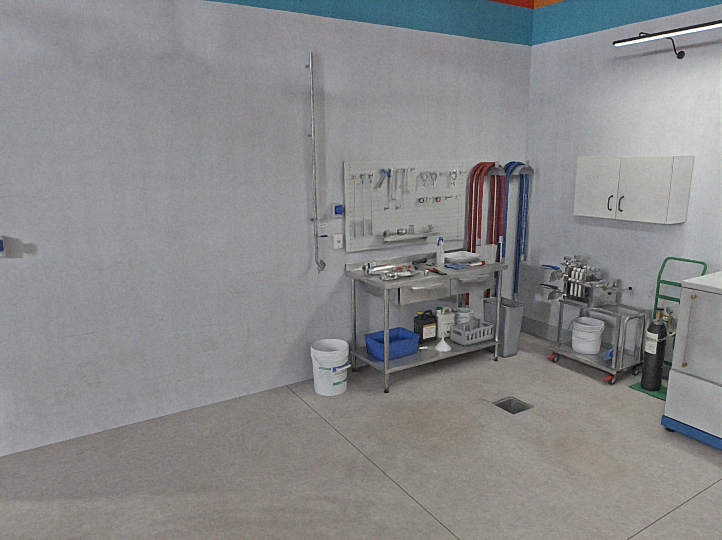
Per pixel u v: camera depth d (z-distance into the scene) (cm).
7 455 334.9
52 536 262.7
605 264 469.7
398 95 439.5
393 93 436.6
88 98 323.2
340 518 273.9
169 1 336.8
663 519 270.5
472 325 535.5
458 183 487.5
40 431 343.1
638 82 424.5
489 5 472.3
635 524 267.1
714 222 389.3
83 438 354.4
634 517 272.2
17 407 333.6
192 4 344.2
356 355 448.6
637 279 445.9
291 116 393.8
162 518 275.2
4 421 331.2
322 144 411.3
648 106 420.1
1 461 328.3
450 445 341.6
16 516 277.6
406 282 403.2
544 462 321.7
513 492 293.5
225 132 370.4
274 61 379.5
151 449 340.3
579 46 465.0
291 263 416.0
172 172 356.8
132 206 347.5
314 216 414.5
